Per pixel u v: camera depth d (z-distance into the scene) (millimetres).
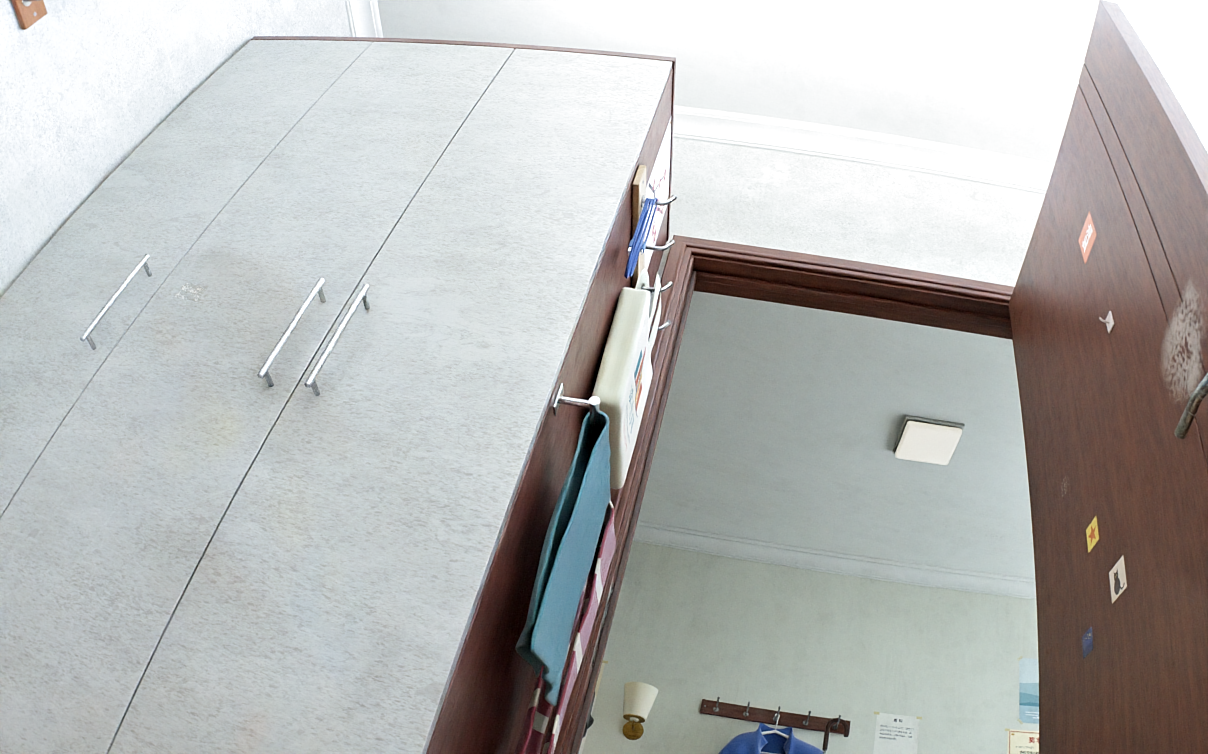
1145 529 1159
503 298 1395
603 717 3759
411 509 1117
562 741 1435
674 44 2602
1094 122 1592
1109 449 1365
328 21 2539
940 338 3086
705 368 3479
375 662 964
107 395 1250
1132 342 1320
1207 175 1094
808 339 3239
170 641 966
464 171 1646
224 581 1031
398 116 1798
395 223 1537
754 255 2328
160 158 1728
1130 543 1206
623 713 3650
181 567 1042
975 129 2568
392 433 1205
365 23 2713
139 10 1682
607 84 1877
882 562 4232
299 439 1195
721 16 2497
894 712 3732
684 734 3698
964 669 3862
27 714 873
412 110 1814
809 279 2314
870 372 3294
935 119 2580
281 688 934
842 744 3636
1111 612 1224
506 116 1786
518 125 1760
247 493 1129
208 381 1272
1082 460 1494
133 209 1598
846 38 2455
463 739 1047
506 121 1772
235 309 1385
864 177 2618
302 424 1215
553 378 1276
